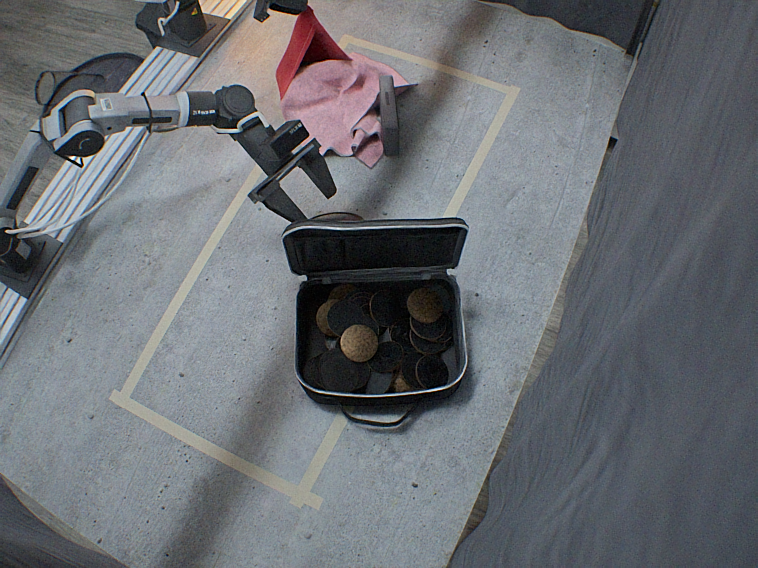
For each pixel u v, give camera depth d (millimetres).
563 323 1036
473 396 1030
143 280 1131
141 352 1072
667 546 183
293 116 1269
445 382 1028
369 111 1259
